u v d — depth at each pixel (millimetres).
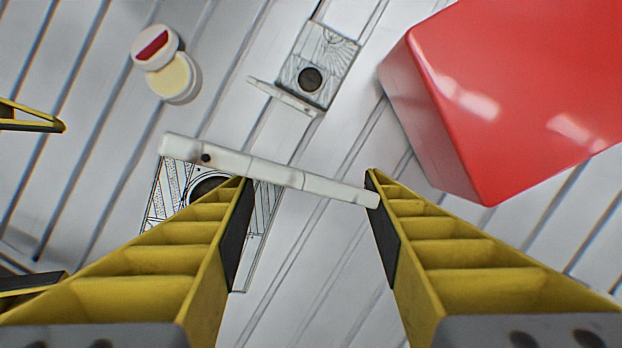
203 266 73
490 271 70
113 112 365
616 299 310
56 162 375
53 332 57
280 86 338
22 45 364
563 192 345
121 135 367
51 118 112
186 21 350
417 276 71
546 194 343
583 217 342
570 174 351
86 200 377
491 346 53
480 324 57
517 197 345
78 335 56
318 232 363
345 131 350
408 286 77
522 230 348
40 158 376
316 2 339
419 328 70
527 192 344
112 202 381
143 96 361
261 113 355
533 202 344
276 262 369
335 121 350
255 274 372
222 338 382
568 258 348
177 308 74
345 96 347
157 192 151
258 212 178
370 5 336
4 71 368
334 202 358
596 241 344
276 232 366
